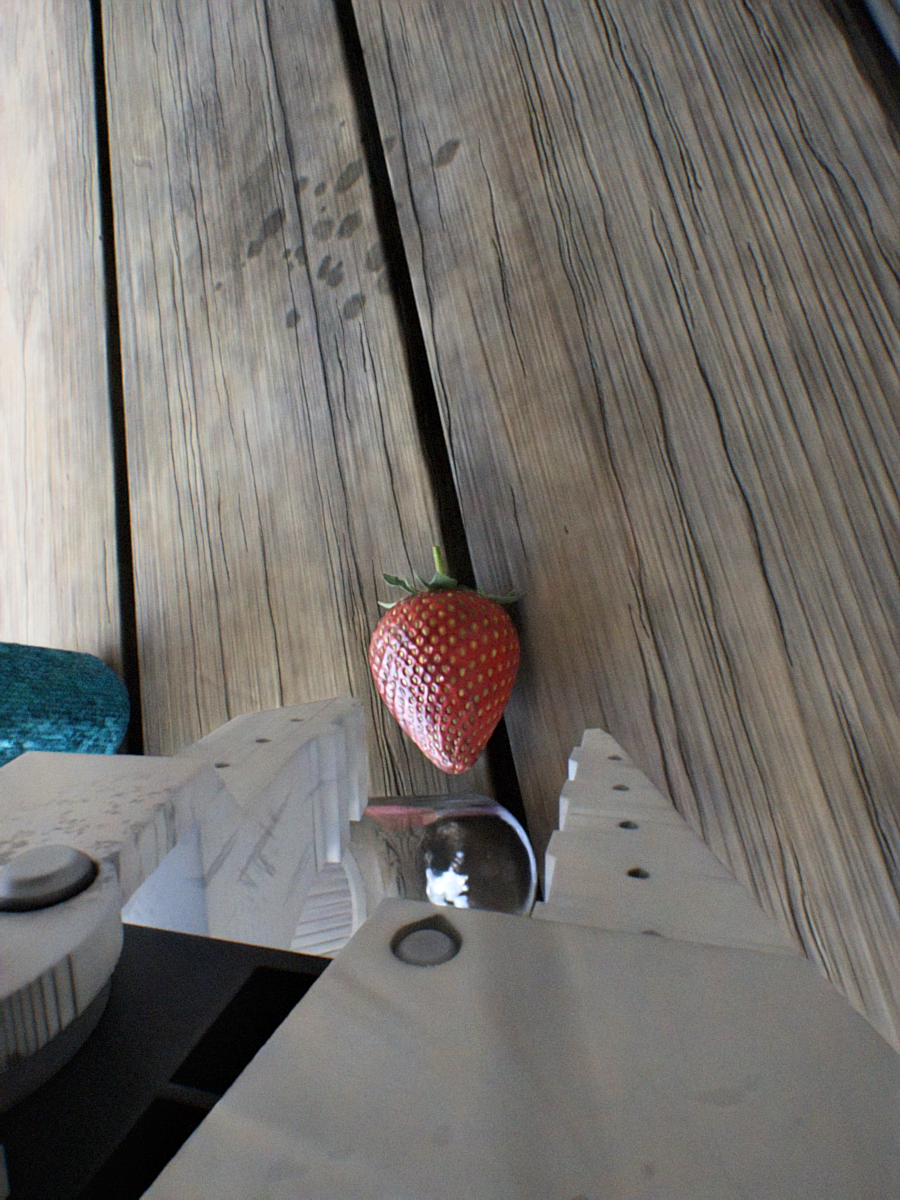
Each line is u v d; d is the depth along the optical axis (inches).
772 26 8.05
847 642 6.57
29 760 2.72
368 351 10.05
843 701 6.50
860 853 6.22
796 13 7.95
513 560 8.36
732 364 7.56
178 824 2.46
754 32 8.15
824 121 7.57
